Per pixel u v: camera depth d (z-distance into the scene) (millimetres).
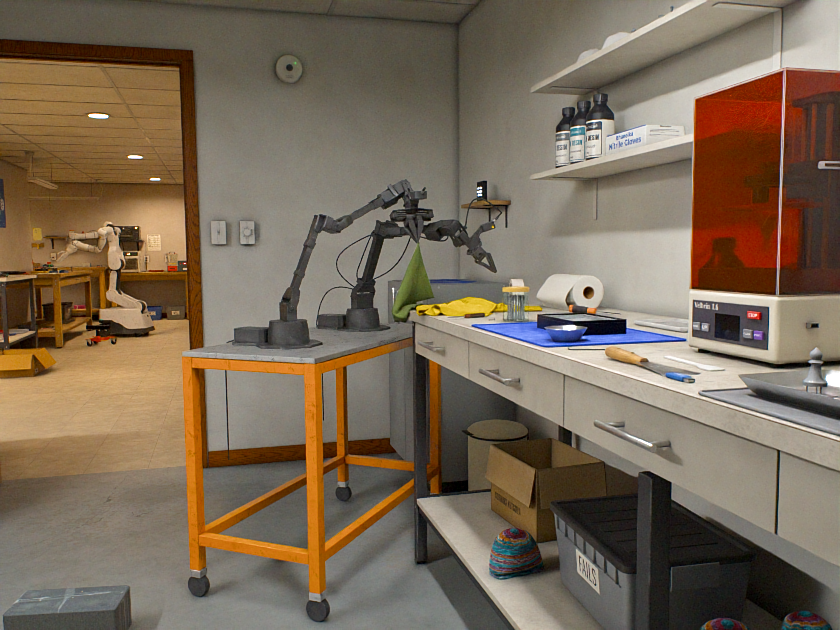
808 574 1668
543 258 2990
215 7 3632
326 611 2184
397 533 2884
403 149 3932
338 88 3818
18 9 3413
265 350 2303
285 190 3791
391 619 2209
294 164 3792
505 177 3360
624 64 2192
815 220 1316
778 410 876
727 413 912
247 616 2236
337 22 3789
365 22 3825
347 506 3197
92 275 11937
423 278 2544
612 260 2462
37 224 12202
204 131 3666
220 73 3663
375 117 3879
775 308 1177
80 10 3480
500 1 3350
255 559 2652
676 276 2117
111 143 8045
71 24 3475
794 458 847
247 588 2423
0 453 4110
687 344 1508
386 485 3479
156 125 6951
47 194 12204
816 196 1272
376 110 3877
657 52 2062
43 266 12032
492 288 3244
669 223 2142
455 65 3967
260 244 3781
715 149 1849
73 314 12456
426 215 2539
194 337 3724
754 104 1788
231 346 2411
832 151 1275
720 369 1175
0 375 6640
